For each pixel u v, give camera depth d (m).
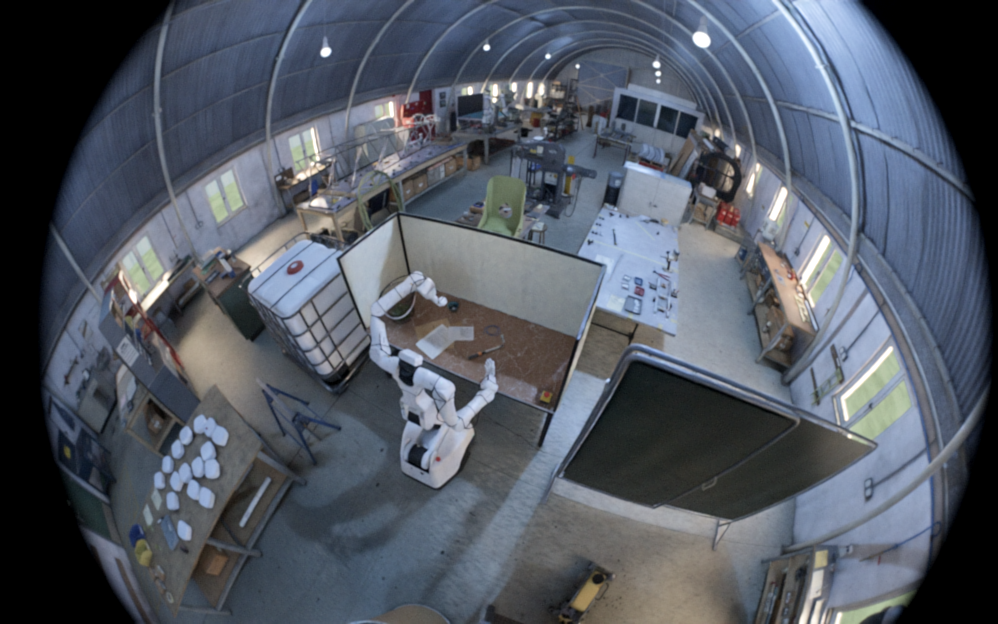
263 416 2.581
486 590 1.813
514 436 2.762
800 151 2.508
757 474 1.318
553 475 2.503
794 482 1.222
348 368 2.911
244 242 4.961
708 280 4.599
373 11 3.050
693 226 5.966
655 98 9.643
